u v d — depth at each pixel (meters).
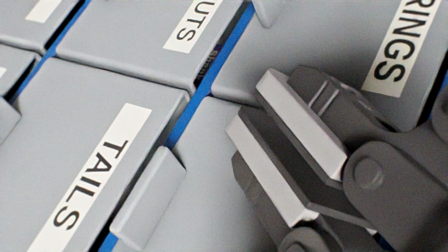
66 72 0.335
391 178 0.091
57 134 0.308
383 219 0.090
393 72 0.262
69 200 0.279
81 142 0.299
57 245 0.266
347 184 0.098
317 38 0.289
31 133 0.315
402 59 0.265
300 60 0.284
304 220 0.107
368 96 0.260
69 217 0.273
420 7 0.279
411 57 0.264
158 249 0.249
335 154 0.104
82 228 0.268
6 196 0.294
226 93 0.290
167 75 0.308
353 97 0.117
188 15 0.329
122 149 0.287
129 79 0.315
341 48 0.280
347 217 0.111
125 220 0.235
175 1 0.340
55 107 0.320
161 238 0.251
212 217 0.249
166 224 0.255
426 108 0.449
